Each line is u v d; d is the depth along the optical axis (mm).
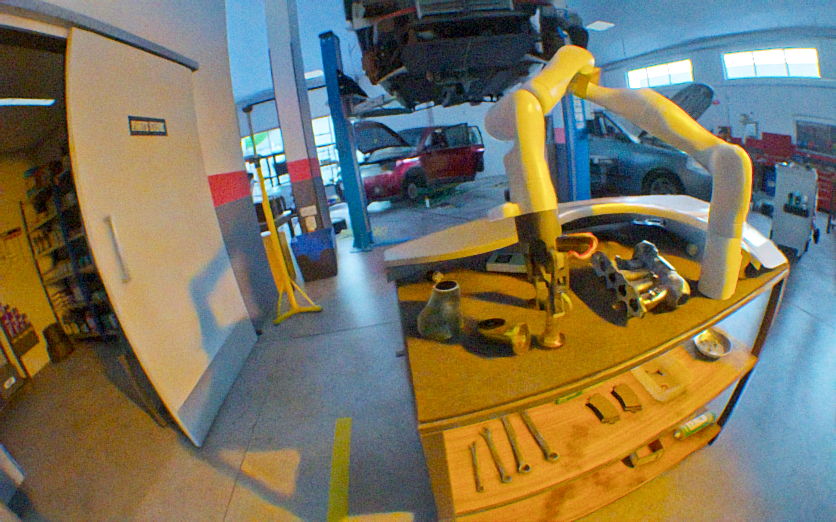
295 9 3006
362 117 3743
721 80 4436
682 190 3036
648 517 595
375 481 1021
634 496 694
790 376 709
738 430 687
